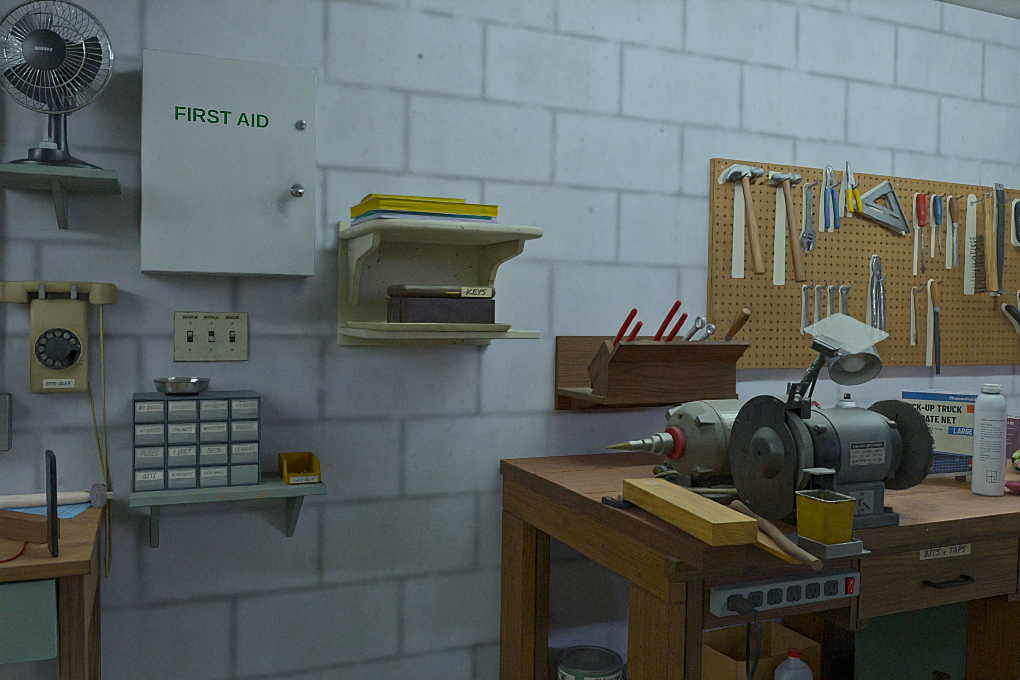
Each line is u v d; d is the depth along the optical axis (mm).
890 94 2739
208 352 1952
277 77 1850
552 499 1957
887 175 2746
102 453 1878
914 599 1754
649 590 1577
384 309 2100
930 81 2806
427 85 2137
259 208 1845
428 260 2140
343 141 2060
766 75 2544
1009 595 1869
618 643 2413
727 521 1378
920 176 2803
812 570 1645
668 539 1516
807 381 1747
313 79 1880
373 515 2122
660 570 1544
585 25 2303
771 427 1541
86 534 1515
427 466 2173
